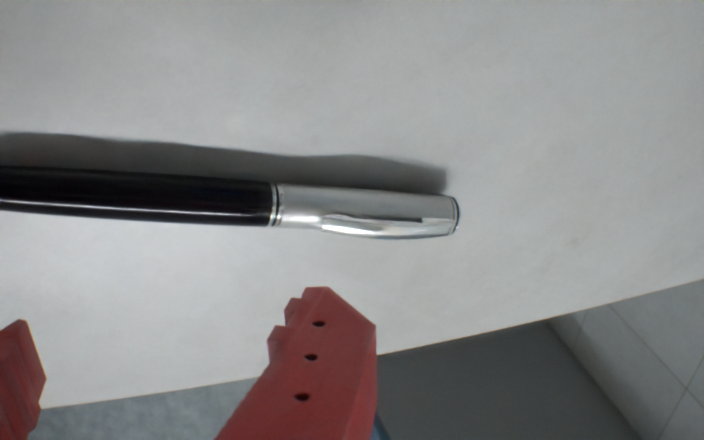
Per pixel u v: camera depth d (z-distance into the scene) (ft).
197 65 0.490
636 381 3.736
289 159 0.564
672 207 0.785
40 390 0.355
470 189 0.651
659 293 3.487
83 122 0.482
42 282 0.545
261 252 0.608
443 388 4.050
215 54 0.491
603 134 0.673
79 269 0.551
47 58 0.446
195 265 0.591
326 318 0.341
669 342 3.430
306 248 0.623
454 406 3.918
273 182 0.571
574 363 4.297
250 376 0.694
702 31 0.642
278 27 0.496
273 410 0.264
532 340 4.492
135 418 4.713
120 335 0.605
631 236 0.786
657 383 3.547
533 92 0.612
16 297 0.543
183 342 0.636
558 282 0.782
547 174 0.676
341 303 0.358
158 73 0.483
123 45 0.462
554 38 0.585
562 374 4.199
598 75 0.627
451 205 0.609
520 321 0.799
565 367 4.260
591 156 0.685
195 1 0.463
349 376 0.288
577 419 3.846
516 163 0.653
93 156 0.500
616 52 0.619
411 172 0.615
